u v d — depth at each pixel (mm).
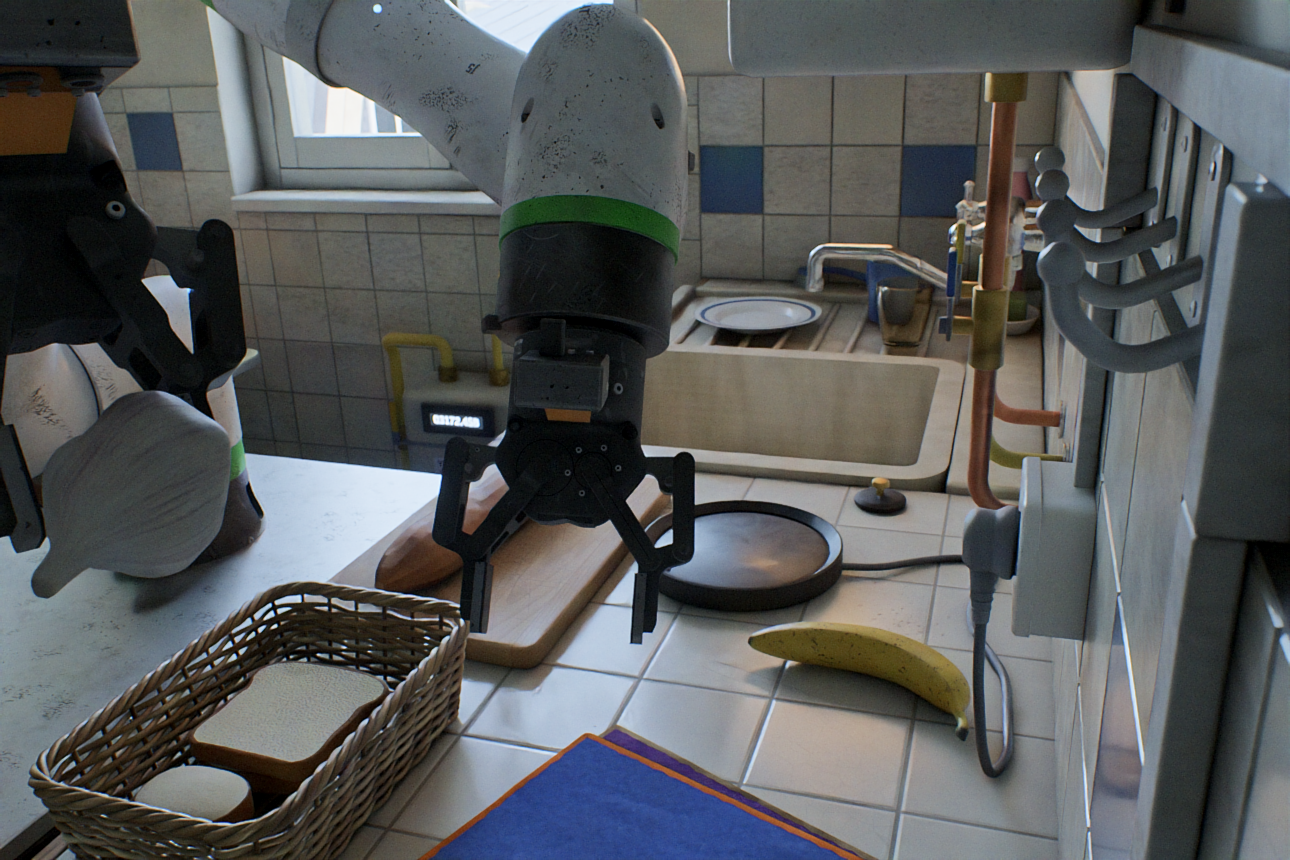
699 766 744
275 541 1090
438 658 737
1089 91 1078
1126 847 380
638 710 806
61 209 393
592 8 626
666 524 1053
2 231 370
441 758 762
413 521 1074
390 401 2391
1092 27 581
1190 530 242
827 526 1028
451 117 771
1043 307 1673
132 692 712
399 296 2295
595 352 599
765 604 926
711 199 2022
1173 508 338
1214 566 238
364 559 1002
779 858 654
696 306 1907
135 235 405
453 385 2189
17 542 359
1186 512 250
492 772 746
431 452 2203
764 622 914
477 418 2127
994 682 821
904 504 1105
